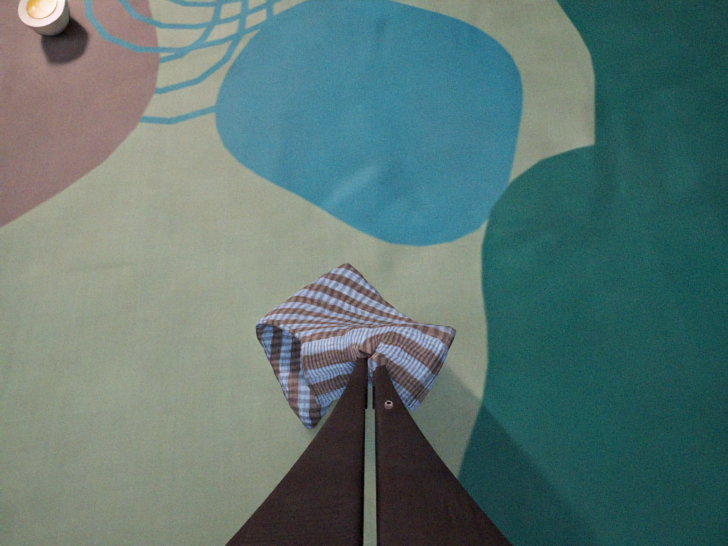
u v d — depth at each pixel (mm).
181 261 319
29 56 398
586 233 328
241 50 401
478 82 385
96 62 395
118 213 334
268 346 289
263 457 268
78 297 308
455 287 311
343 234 327
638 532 253
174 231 328
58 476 264
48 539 251
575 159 354
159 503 258
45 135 363
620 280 313
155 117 370
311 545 116
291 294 309
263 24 414
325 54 399
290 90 382
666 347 294
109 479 263
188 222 331
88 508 257
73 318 302
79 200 339
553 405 280
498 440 272
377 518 128
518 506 258
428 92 381
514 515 256
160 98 379
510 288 311
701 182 345
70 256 321
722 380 286
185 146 359
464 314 303
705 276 314
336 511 125
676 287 311
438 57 397
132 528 254
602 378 286
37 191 342
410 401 199
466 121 369
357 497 131
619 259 319
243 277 314
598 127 366
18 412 278
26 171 349
